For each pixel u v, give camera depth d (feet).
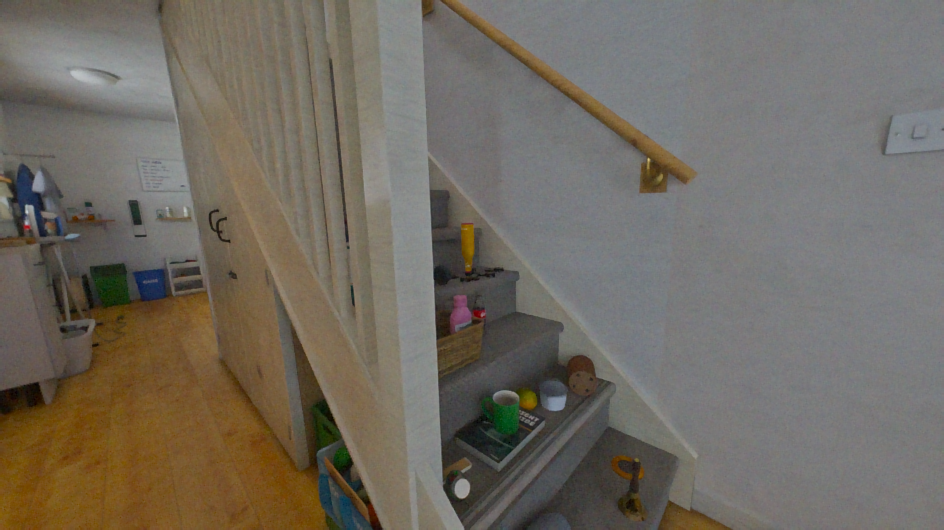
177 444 4.970
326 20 7.751
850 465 2.828
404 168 1.880
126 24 6.764
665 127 3.386
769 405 3.146
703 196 3.254
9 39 7.228
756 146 2.932
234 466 4.512
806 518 3.083
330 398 3.058
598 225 4.022
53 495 4.109
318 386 4.449
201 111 5.076
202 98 4.979
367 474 2.776
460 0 4.951
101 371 7.369
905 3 2.292
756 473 3.298
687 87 3.210
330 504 3.077
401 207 1.895
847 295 2.690
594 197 4.004
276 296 3.943
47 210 10.256
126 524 3.700
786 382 3.035
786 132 2.789
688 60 3.172
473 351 3.504
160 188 13.875
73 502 4.002
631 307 3.898
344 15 2.066
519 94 4.501
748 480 3.354
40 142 11.544
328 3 2.059
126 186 13.171
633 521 2.944
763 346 3.110
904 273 2.473
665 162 3.154
